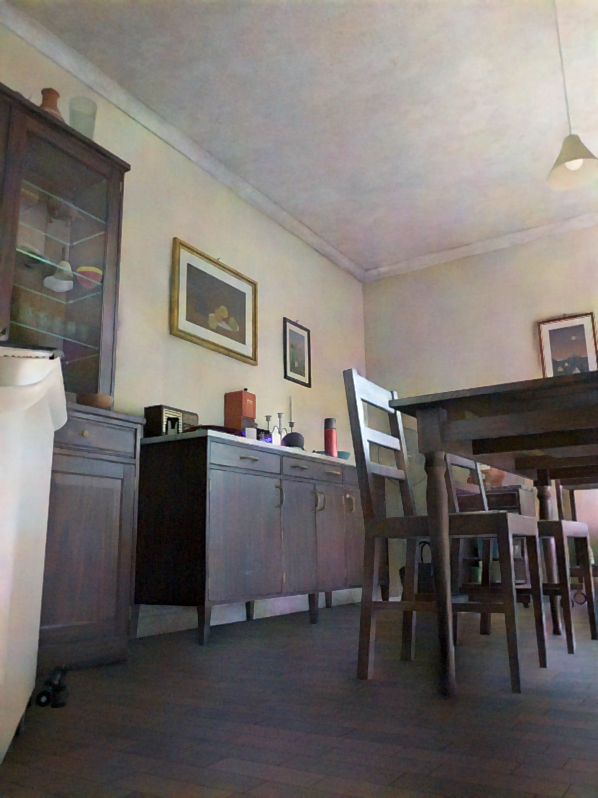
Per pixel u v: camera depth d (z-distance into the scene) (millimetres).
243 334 3954
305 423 4452
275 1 2771
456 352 4984
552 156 3910
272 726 1403
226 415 3262
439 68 3176
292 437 3506
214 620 3390
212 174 3903
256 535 3024
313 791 1020
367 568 1949
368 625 1915
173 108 3425
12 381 858
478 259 5026
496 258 4952
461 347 4970
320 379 4710
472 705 1557
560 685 1762
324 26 2908
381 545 4111
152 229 3408
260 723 1430
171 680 1934
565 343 4565
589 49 3072
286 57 3086
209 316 3697
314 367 4659
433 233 4837
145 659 2328
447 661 1683
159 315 3366
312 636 2869
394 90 3322
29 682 1232
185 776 1099
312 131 3635
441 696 1658
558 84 3301
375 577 1949
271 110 3455
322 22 2886
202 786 1051
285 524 3237
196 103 3391
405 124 3590
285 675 1978
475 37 2987
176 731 1378
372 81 3255
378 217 4589
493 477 4253
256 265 4198
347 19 2872
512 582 1731
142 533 2917
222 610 3453
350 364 5150
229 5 2787
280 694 1716
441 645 1697
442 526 1750
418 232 4817
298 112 3475
